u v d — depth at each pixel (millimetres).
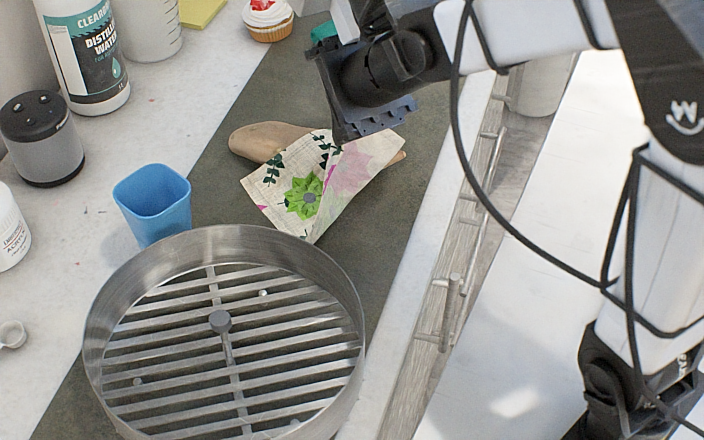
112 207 902
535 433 677
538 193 858
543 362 723
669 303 500
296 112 998
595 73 991
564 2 460
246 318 773
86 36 907
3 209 809
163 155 956
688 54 372
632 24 394
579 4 439
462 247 1579
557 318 754
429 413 691
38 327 796
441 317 1490
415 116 992
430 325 1277
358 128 755
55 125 863
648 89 405
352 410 737
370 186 916
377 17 660
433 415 690
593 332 573
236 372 734
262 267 813
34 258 855
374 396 746
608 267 527
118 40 968
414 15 590
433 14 568
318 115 994
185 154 957
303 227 875
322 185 899
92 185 925
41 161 883
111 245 866
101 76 957
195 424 723
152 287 796
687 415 673
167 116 1001
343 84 740
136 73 1058
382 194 907
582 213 839
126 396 742
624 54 409
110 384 750
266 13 1063
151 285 793
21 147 865
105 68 954
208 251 798
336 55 746
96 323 725
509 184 2107
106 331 751
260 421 703
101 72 953
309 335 760
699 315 519
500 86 1531
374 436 719
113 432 717
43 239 872
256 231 776
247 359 769
